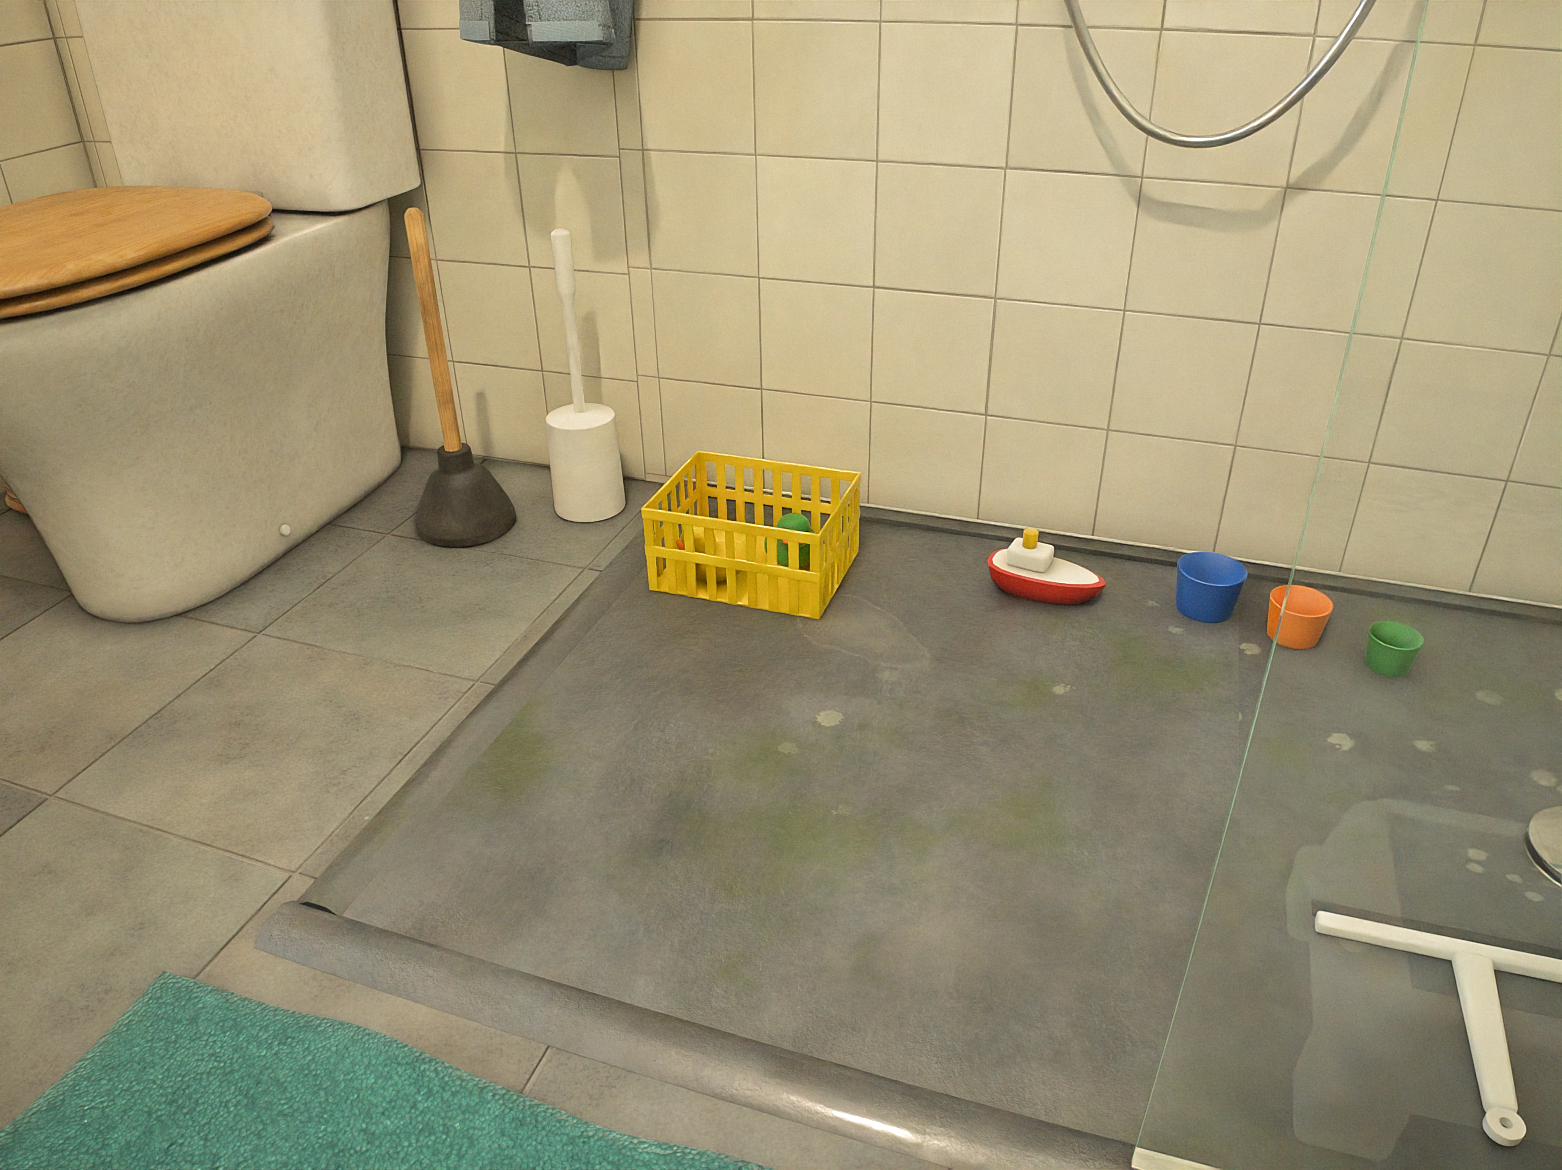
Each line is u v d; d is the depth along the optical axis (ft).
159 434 4.029
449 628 4.329
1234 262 4.051
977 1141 2.448
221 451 4.335
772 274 4.673
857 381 4.790
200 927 3.041
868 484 5.025
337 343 4.804
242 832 3.366
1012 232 4.265
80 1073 2.588
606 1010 2.761
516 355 5.298
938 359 4.620
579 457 4.893
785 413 4.981
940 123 4.151
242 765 3.637
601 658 4.117
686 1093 2.602
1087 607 4.366
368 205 4.687
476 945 2.972
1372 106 3.654
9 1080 2.613
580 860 3.240
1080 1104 2.542
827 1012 2.778
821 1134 2.507
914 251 4.428
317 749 3.705
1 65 5.028
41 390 3.598
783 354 4.841
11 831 3.367
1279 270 4.013
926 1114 2.504
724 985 2.853
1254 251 4.009
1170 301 4.197
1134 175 4.019
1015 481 4.779
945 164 4.222
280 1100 2.539
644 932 3.007
